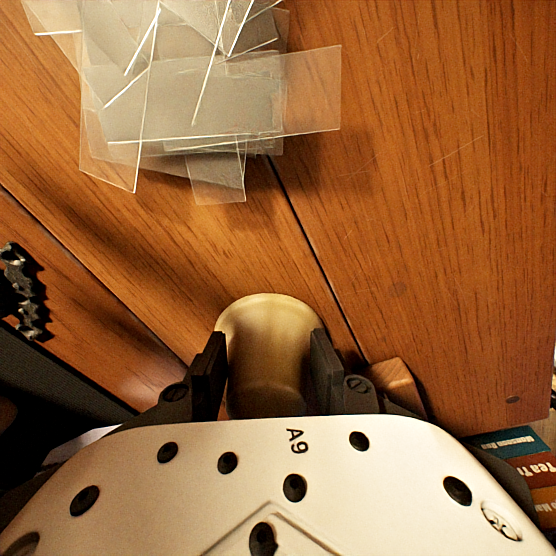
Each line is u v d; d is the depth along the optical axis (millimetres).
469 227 121
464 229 122
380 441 51
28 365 173
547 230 122
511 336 158
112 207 119
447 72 91
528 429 549
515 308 147
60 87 95
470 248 127
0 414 181
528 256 129
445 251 128
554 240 124
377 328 156
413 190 113
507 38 86
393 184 112
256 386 106
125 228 124
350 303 147
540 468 495
